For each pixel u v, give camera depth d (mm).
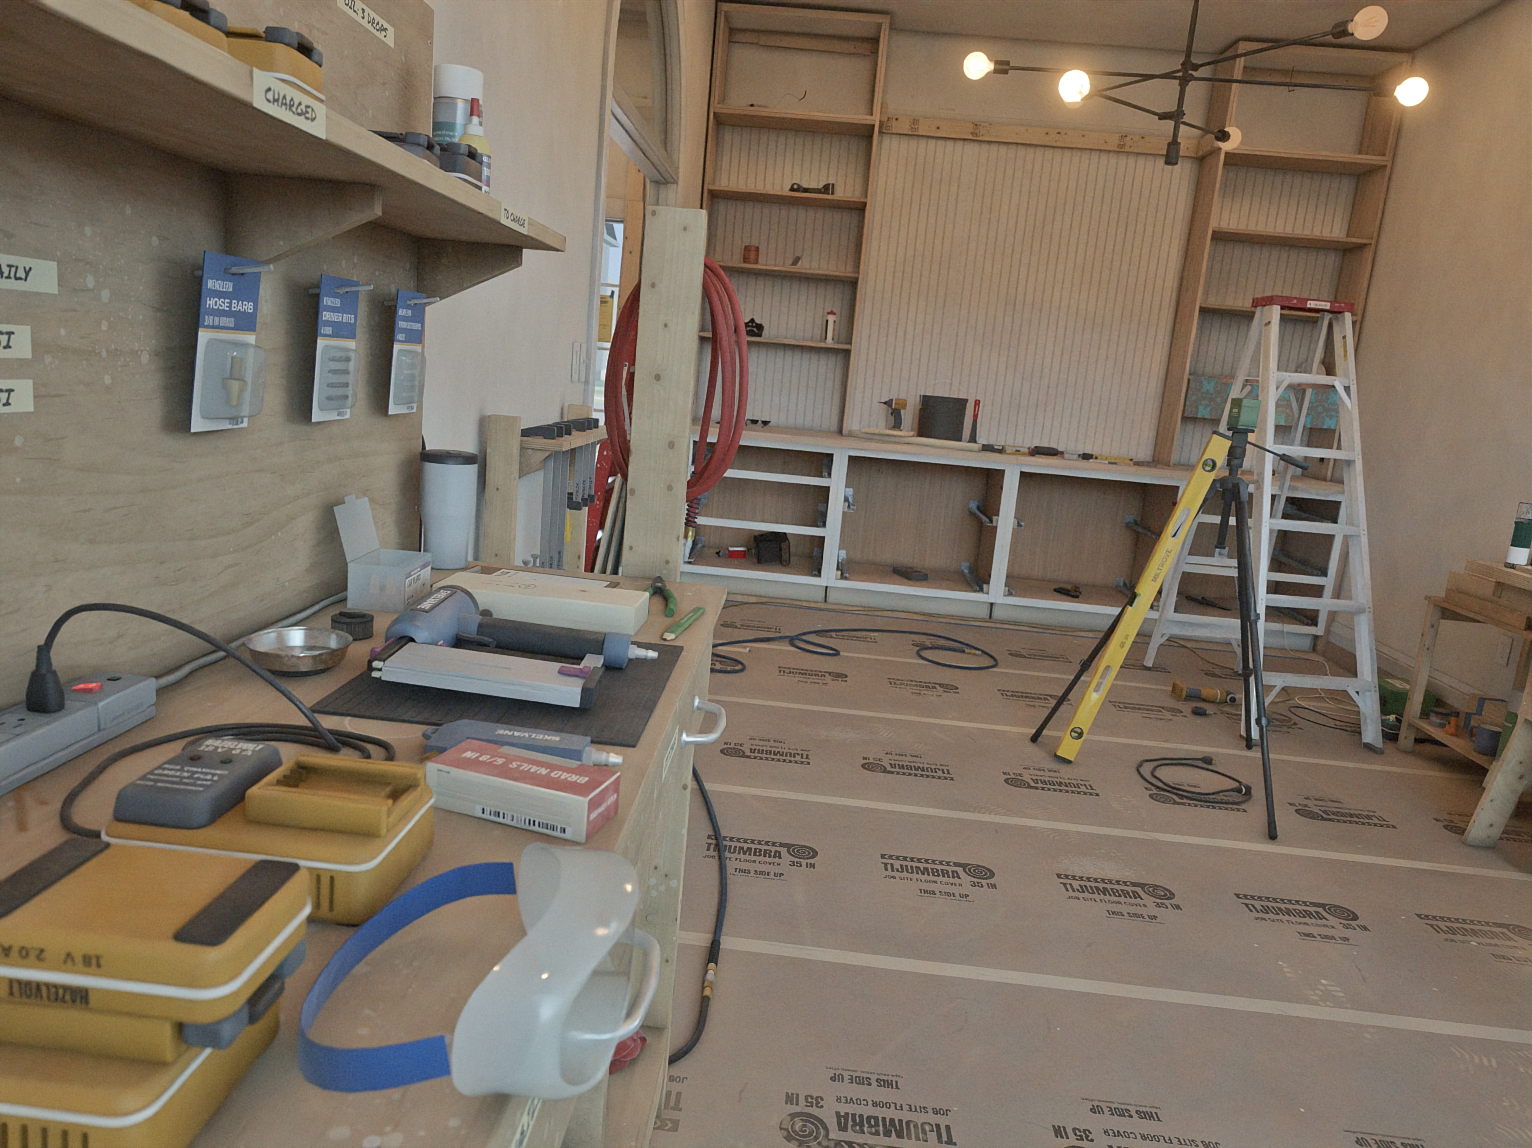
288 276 1133
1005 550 5480
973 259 5799
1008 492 5423
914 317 5877
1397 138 5281
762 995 2075
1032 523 6038
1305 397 4423
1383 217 5340
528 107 2360
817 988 2115
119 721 825
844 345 5639
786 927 2336
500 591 1268
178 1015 394
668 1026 1684
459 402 2096
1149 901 2611
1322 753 3885
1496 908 2746
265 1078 468
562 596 1271
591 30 2862
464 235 1392
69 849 449
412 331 1403
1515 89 4389
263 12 1035
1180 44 5433
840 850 2738
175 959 389
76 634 854
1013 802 3160
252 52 787
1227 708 4358
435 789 749
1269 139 5593
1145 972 2285
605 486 5306
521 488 2615
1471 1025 2194
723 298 1584
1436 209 4877
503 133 2203
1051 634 5408
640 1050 1623
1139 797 3291
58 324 799
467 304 2086
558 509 2440
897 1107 1790
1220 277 5732
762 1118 1735
